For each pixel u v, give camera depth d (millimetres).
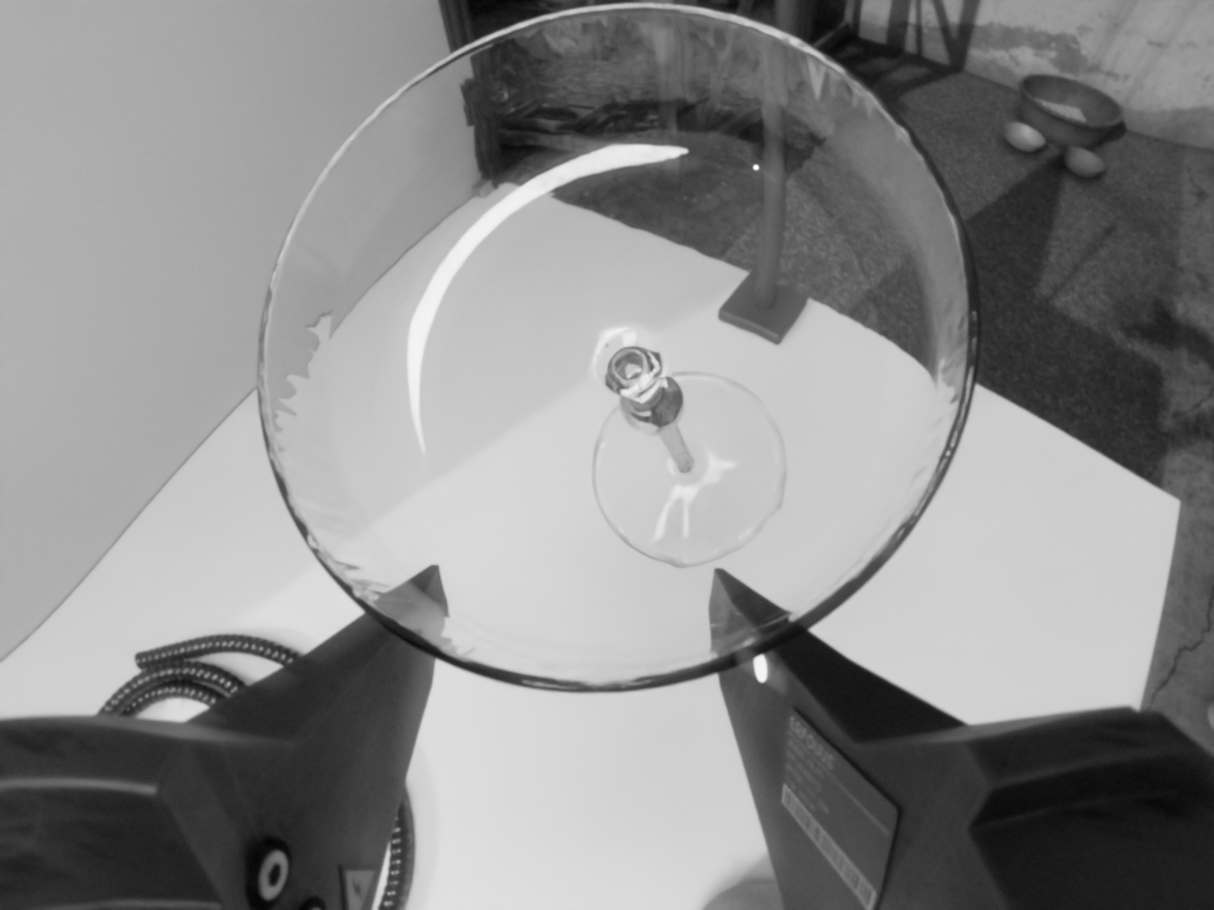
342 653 87
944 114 2192
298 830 63
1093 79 2112
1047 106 2140
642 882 349
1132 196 1893
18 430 392
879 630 426
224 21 385
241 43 405
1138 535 436
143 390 480
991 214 1827
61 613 468
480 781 391
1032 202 1866
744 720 104
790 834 85
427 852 364
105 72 342
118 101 355
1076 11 1990
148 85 366
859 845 65
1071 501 461
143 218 412
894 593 439
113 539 505
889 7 2423
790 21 352
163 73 370
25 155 329
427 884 352
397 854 350
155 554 498
